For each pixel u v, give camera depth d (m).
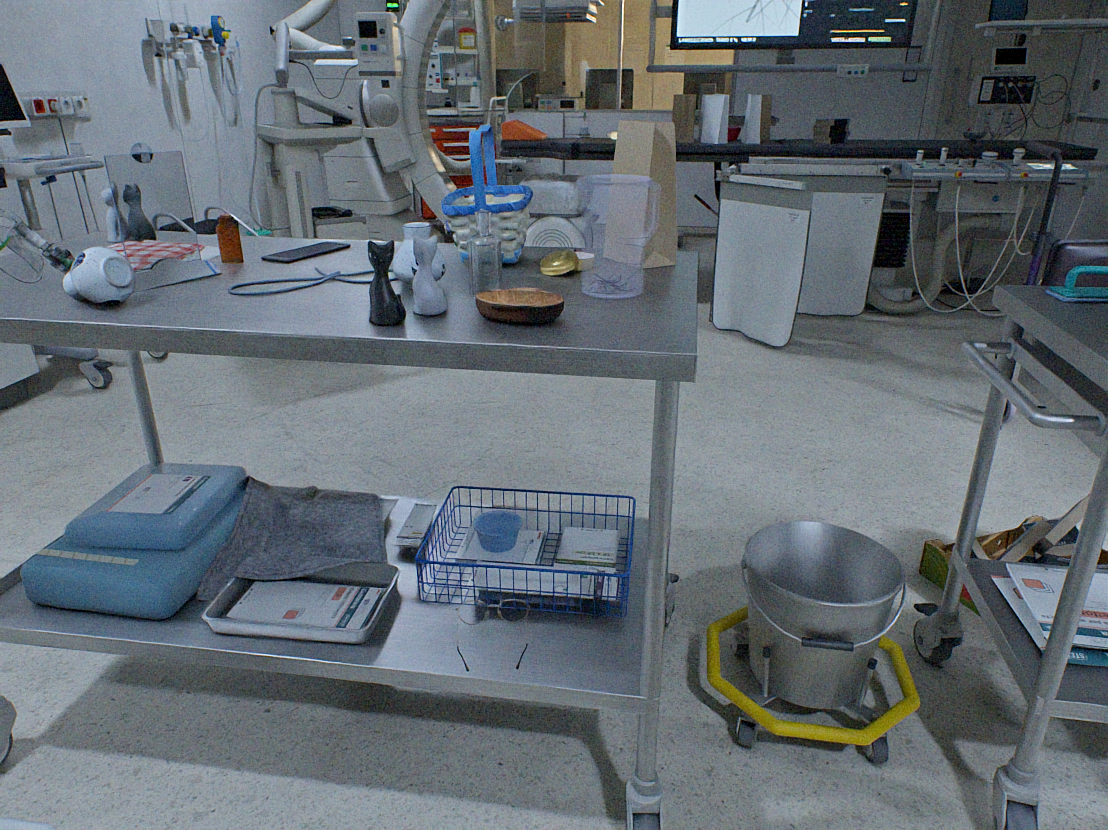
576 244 4.676
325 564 1.558
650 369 1.011
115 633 1.433
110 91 4.113
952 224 4.339
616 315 1.155
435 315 1.154
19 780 1.511
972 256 5.907
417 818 1.428
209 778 1.511
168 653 1.366
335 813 1.439
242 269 1.425
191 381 3.469
